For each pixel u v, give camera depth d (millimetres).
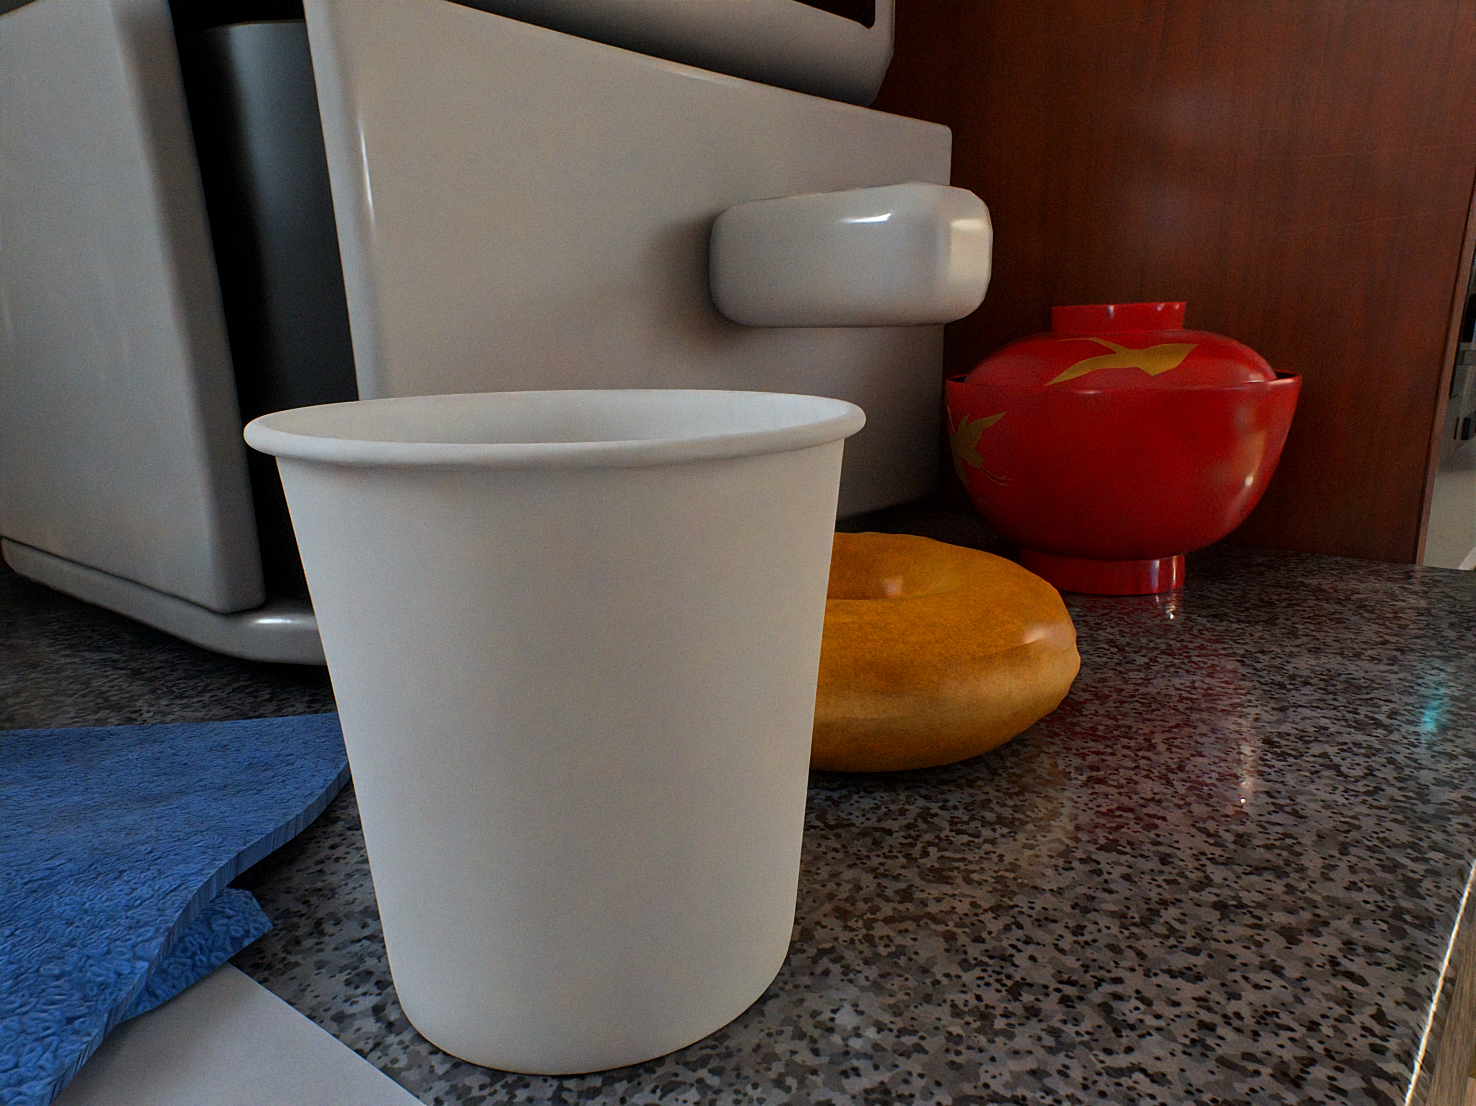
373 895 177
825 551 139
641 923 130
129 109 239
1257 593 349
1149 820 198
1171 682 268
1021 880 177
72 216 269
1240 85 395
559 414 182
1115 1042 141
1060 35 430
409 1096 133
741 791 132
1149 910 170
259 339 257
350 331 228
